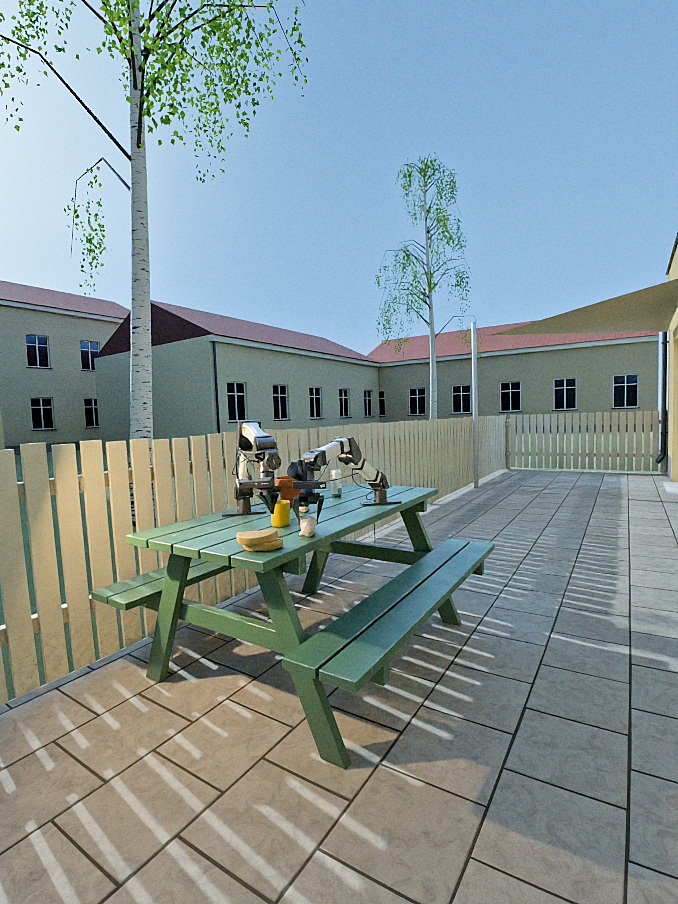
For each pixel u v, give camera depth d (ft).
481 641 7.408
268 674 6.681
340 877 3.571
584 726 5.235
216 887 3.510
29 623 6.035
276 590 5.051
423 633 7.776
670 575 9.834
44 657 6.198
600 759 4.696
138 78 15.985
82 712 5.839
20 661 5.933
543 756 4.800
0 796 4.428
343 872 3.614
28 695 6.222
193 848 3.871
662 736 4.964
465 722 5.438
